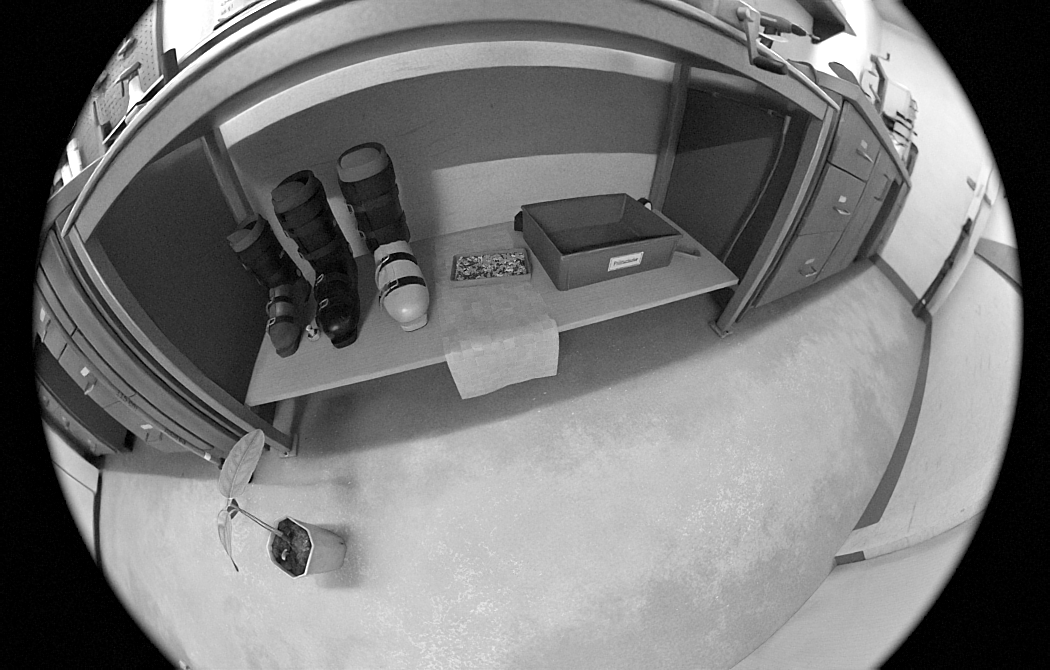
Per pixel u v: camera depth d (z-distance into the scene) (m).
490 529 0.502
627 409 0.686
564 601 0.392
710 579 0.378
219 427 0.418
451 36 0.378
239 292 0.587
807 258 0.689
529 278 0.690
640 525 0.492
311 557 0.317
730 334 0.840
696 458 0.581
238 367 0.536
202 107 0.099
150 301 0.247
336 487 0.535
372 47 0.319
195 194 0.373
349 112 0.539
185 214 0.347
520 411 0.692
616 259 0.651
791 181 0.449
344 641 0.273
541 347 0.606
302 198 0.424
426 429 0.657
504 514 0.525
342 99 0.504
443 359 0.562
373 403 0.700
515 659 0.300
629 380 0.743
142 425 0.273
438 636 0.328
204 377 0.337
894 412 0.508
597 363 0.784
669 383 0.730
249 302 0.633
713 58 0.214
